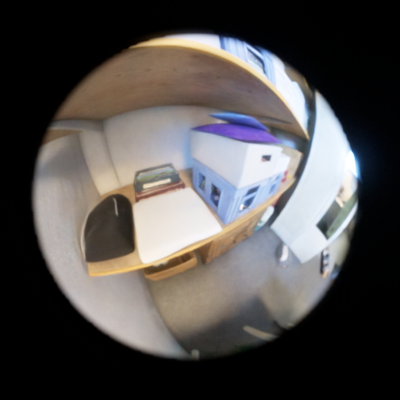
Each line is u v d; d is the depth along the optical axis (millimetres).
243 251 1022
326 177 371
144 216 373
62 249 108
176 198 460
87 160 400
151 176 525
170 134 609
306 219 660
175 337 282
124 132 455
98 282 215
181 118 567
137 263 277
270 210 1063
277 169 371
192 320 466
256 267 845
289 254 852
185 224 347
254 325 303
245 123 272
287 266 738
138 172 575
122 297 298
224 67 77
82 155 350
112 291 262
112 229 272
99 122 295
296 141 812
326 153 300
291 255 831
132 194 568
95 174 485
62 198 178
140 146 563
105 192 595
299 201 733
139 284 596
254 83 110
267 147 237
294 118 220
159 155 665
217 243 636
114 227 279
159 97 276
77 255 180
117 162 540
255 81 99
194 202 440
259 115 505
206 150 374
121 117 386
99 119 269
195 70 99
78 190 312
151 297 621
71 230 200
